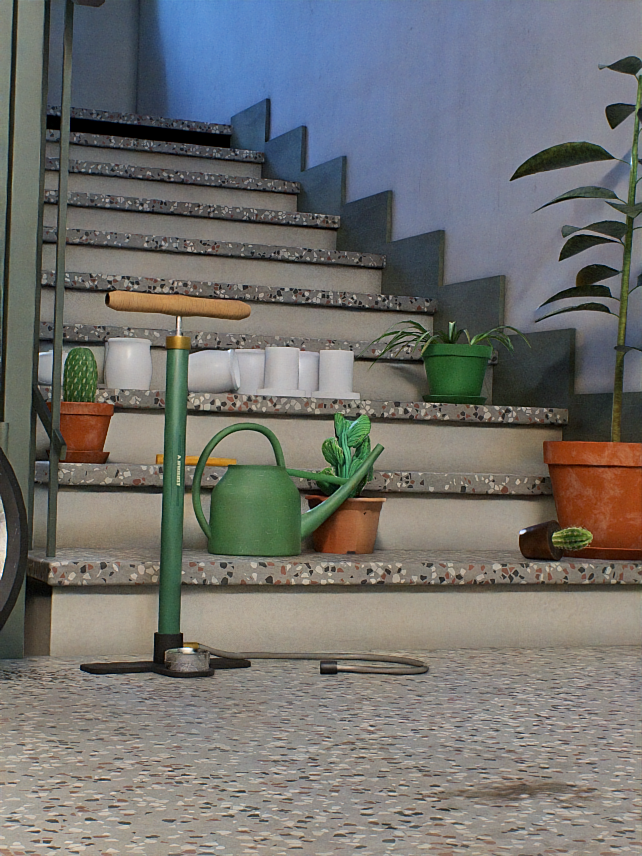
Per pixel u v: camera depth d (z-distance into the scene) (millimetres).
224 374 3275
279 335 3872
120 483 2736
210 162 5119
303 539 2701
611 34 3354
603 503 2844
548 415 3414
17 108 2352
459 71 3975
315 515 2704
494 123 3803
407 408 3287
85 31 6510
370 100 4458
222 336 3464
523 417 3391
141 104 6514
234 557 2596
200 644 2485
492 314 3751
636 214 2787
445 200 4021
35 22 2362
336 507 2720
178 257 4101
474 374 3458
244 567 2490
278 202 4873
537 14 3636
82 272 4005
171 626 2284
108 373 3149
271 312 3864
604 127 3366
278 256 4182
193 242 4093
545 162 3071
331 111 4708
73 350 2868
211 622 2492
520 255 3669
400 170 4266
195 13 5911
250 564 2494
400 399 3650
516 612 2698
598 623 2760
